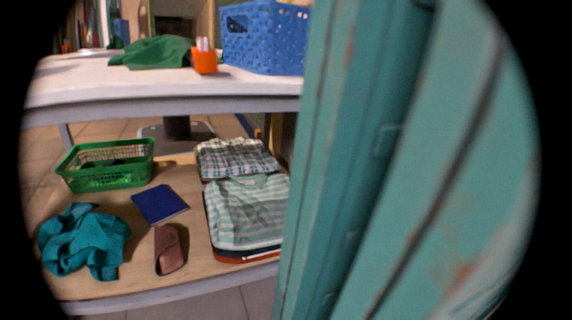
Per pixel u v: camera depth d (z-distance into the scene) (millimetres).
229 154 998
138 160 1003
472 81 87
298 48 395
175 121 1269
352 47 156
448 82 96
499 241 85
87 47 531
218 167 893
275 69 392
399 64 189
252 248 571
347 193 249
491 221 83
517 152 72
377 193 265
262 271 607
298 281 289
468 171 93
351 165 230
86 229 520
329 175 210
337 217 264
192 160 1064
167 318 694
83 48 528
